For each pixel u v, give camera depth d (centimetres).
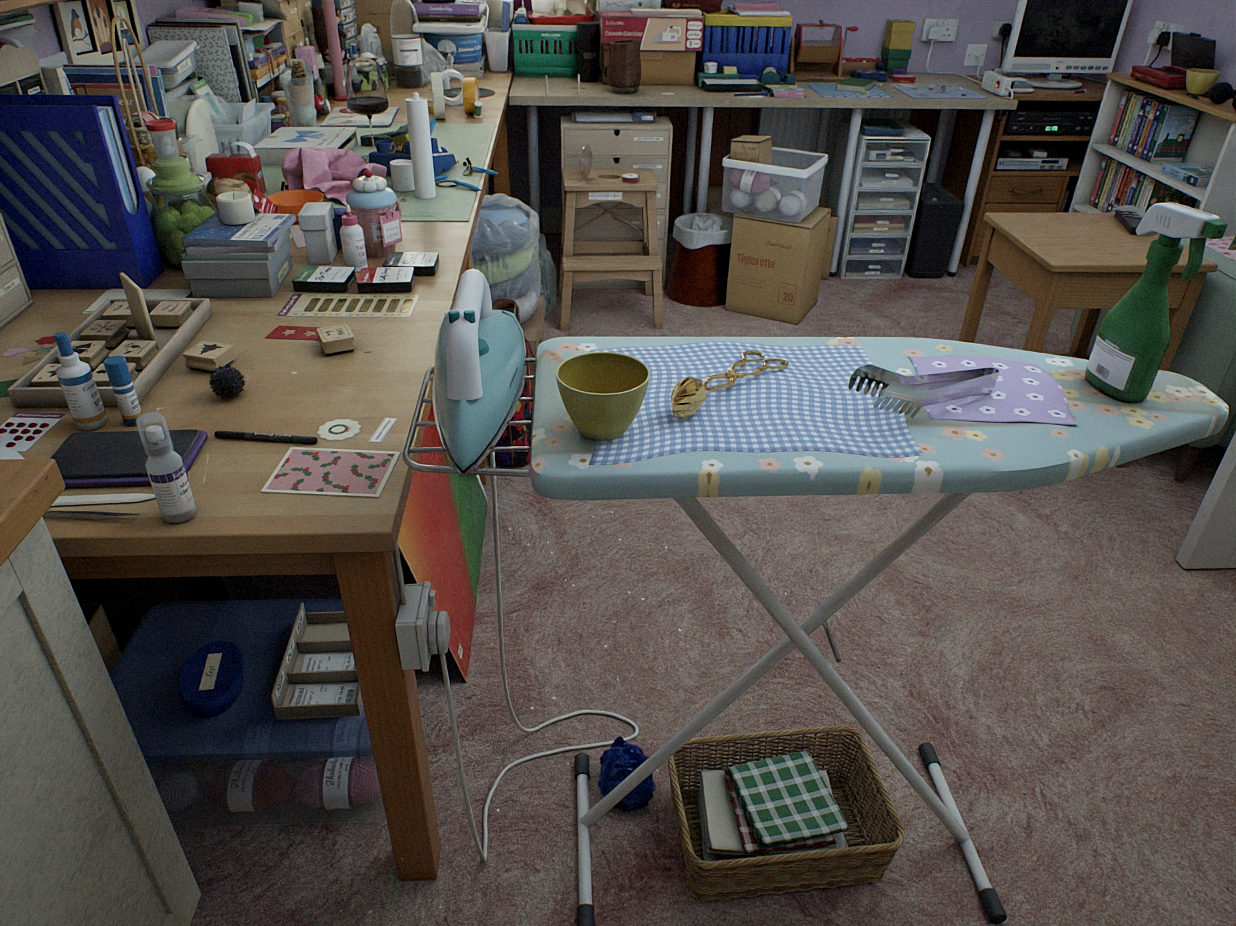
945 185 412.8
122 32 228.2
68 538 101.0
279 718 143.9
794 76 349.5
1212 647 195.6
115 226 155.9
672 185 413.6
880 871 144.5
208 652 151.1
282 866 148.1
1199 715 179.2
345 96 307.2
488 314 108.3
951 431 98.9
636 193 318.9
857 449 95.3
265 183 219.9
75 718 101.1
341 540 103.1
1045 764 168.4
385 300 159.8
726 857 146.7
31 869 92.6
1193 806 161.1
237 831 153.4
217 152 230.6
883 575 214.3
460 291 98.1
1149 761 169.4
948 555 221.3
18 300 152.1
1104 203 358.3
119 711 109.4
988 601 207.1
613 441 95.7
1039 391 107.2
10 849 89.1
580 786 159.6
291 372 135.9
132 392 119.6
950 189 407.5
